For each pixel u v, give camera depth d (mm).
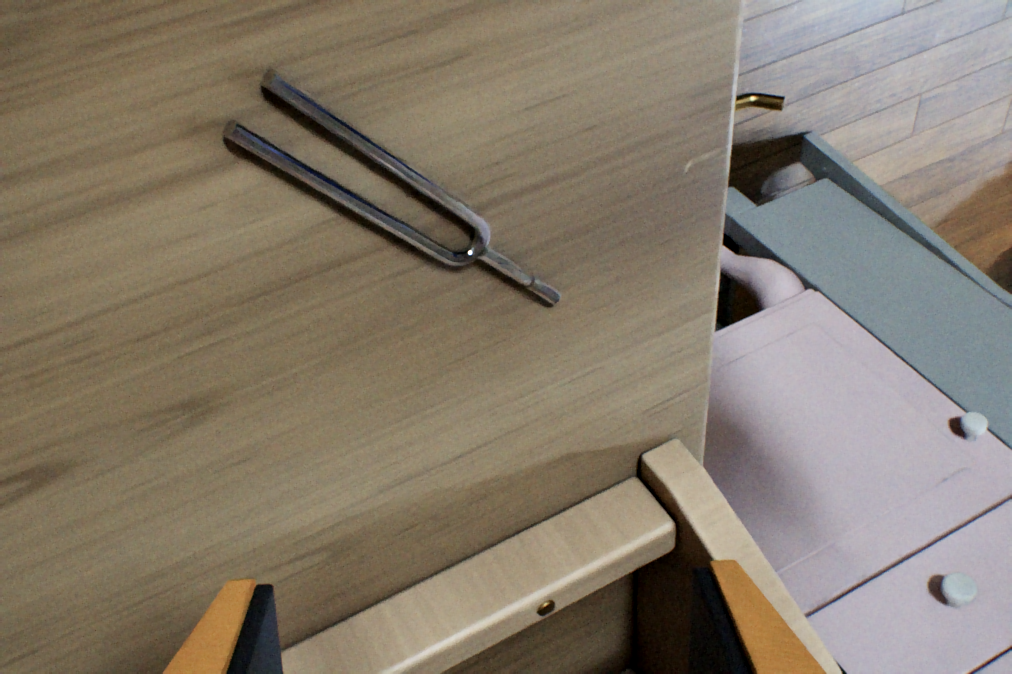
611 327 347
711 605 109
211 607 110
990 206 1988
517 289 314
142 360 263
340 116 245
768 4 1398
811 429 1197
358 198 261
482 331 318
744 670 99
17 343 243
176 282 254
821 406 1221
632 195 314
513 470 368
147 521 297
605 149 297
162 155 233
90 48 211
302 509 327
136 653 329
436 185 271
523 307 320
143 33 215
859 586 1063
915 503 1116
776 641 102
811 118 1581
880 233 1474
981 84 1740
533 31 261
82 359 255
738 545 377
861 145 1681
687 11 282
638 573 454
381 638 362
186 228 247
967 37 1647
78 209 231
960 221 1968
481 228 286
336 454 319
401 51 246
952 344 1305
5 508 270
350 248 274
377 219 267
